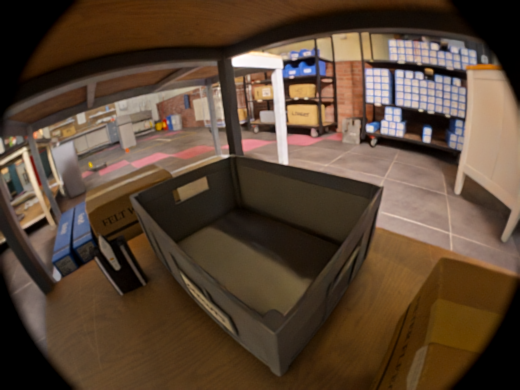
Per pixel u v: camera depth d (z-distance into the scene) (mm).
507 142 468
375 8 230
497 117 505
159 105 7007
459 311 100
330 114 2913
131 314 293
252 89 3725
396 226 837
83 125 5202
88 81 345
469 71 619
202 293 227
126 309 302
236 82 3363
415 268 328
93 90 477
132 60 360
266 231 505
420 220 840
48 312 238
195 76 1056
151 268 411
